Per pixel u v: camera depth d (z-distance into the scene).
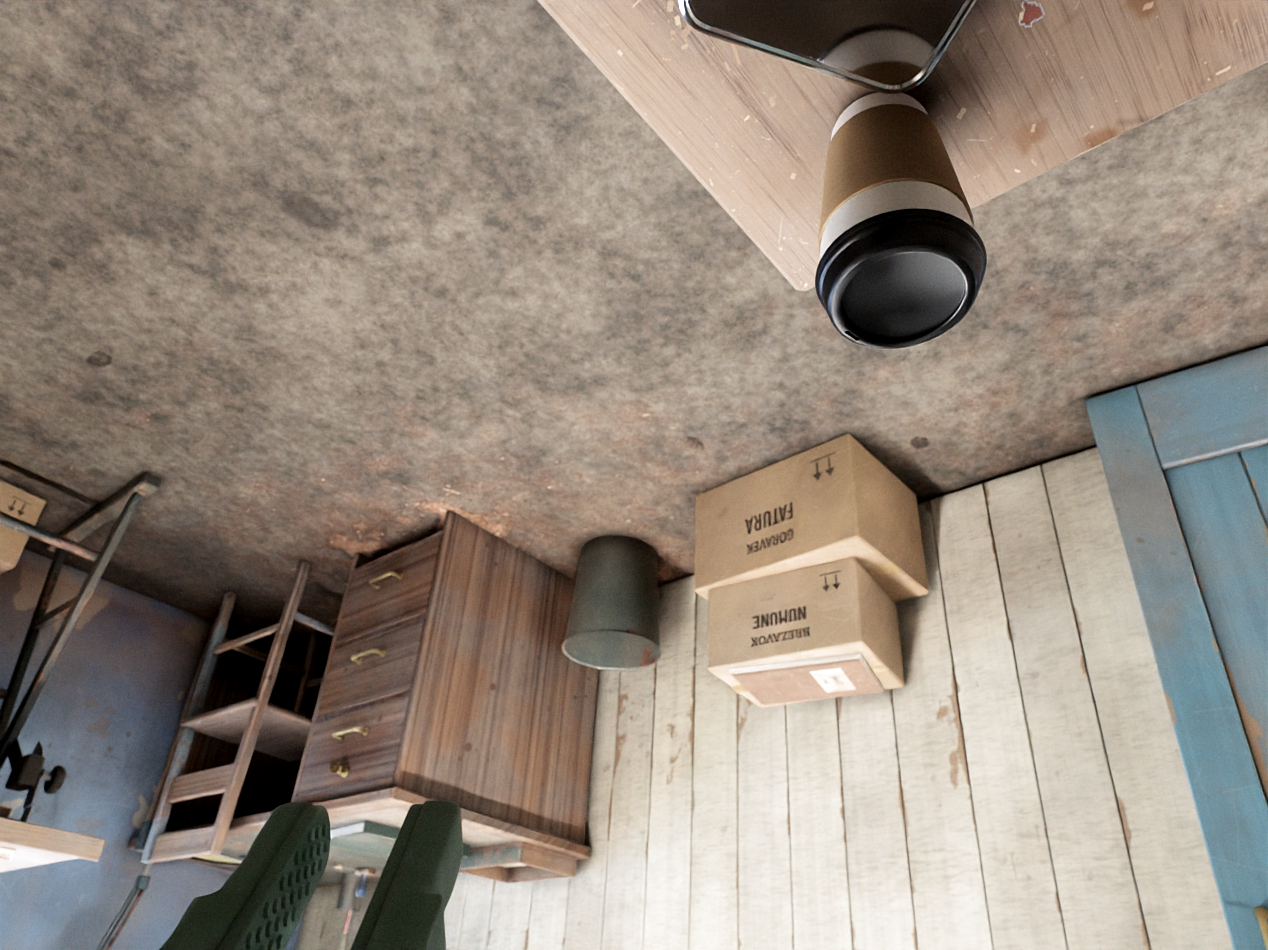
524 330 1.816
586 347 1.846
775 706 2.235
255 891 0.180
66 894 2.590
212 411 2.117
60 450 2.301
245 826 2.336
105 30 1.332
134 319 1.863
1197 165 1.403
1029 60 0.385
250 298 1.789
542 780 2.370
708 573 2.129
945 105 0.404
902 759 1.960
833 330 1.759
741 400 1.958
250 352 1.928
